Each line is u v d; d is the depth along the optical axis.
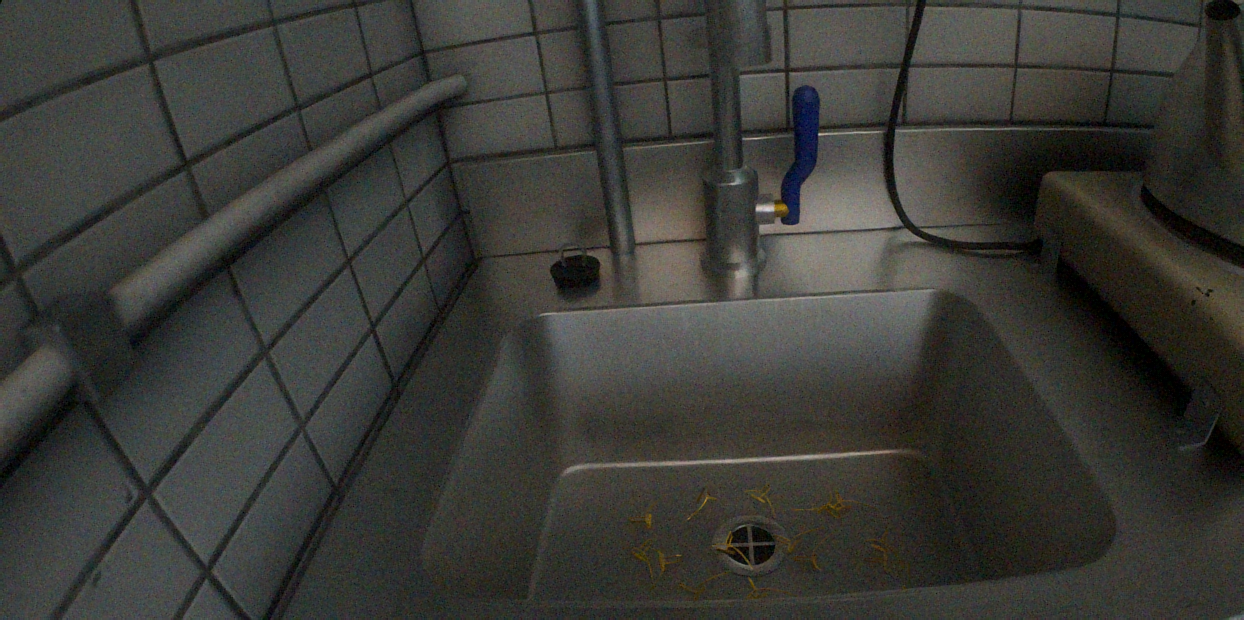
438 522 0.310
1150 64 0.427
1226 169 0.271
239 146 0.274
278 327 0.303
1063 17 0.422
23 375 0.142
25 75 0.152
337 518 0.312
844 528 0.462
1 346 0.148
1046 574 0.229
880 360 0.471
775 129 0.504
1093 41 0.427
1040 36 0.434
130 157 0.206
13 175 0.152
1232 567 0.202
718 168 0.457
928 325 0.449
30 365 0.146
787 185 0.459
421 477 0.333
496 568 0.387
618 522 0.498
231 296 0.268
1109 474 0.265
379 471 0.341
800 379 0.487
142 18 0.204
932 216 0.515
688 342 0.476
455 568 0.325
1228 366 0.246
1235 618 0.182
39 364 0.147
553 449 0.532
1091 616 0.207
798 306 0.451
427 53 0.489
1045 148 0.469
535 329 0.474
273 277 0.300
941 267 0.459
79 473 0.176
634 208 0.536
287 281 0.312
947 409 0.468
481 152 0.535
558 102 0.507
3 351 0.149
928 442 0.500
